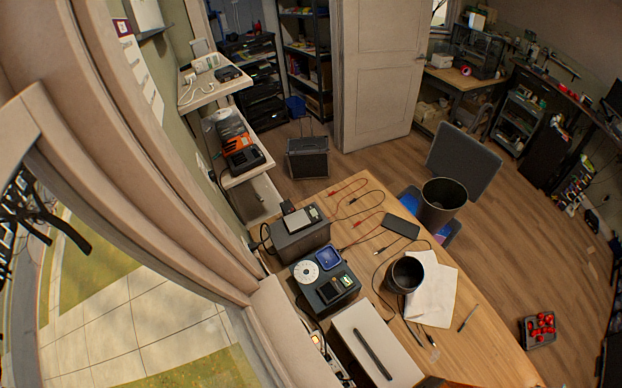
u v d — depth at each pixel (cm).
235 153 82.2
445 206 112.1
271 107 241.6
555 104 155.5
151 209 21.9
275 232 75.7
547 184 172.2
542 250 141.8
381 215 94.4
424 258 79.9
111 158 15.1
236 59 178.7
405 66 165.8
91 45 8.5
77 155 10.9
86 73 8.9
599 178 124.6
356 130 207.5
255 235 92.6
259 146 88.7
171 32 78.5
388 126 220.0
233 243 41.8
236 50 171.4
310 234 75.8
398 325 67.2
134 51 21.0
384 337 52.8
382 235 88.7
